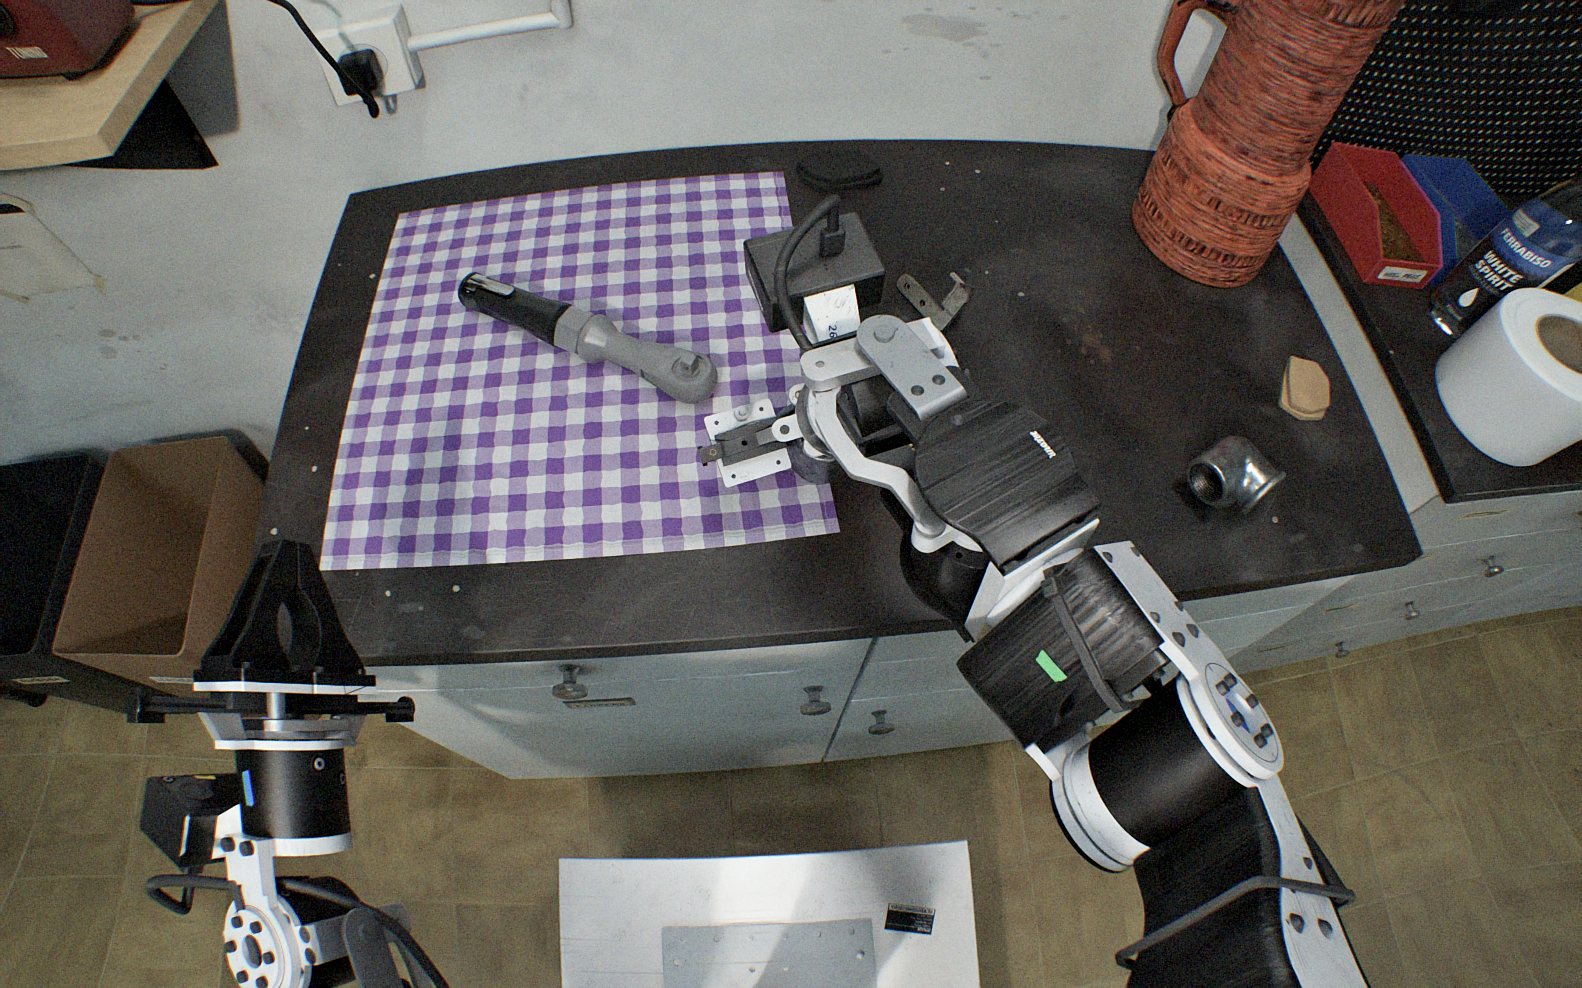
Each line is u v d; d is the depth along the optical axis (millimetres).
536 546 582
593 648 550
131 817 1214
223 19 565
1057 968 1156
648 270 706
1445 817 1234
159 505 1179
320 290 705
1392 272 714
